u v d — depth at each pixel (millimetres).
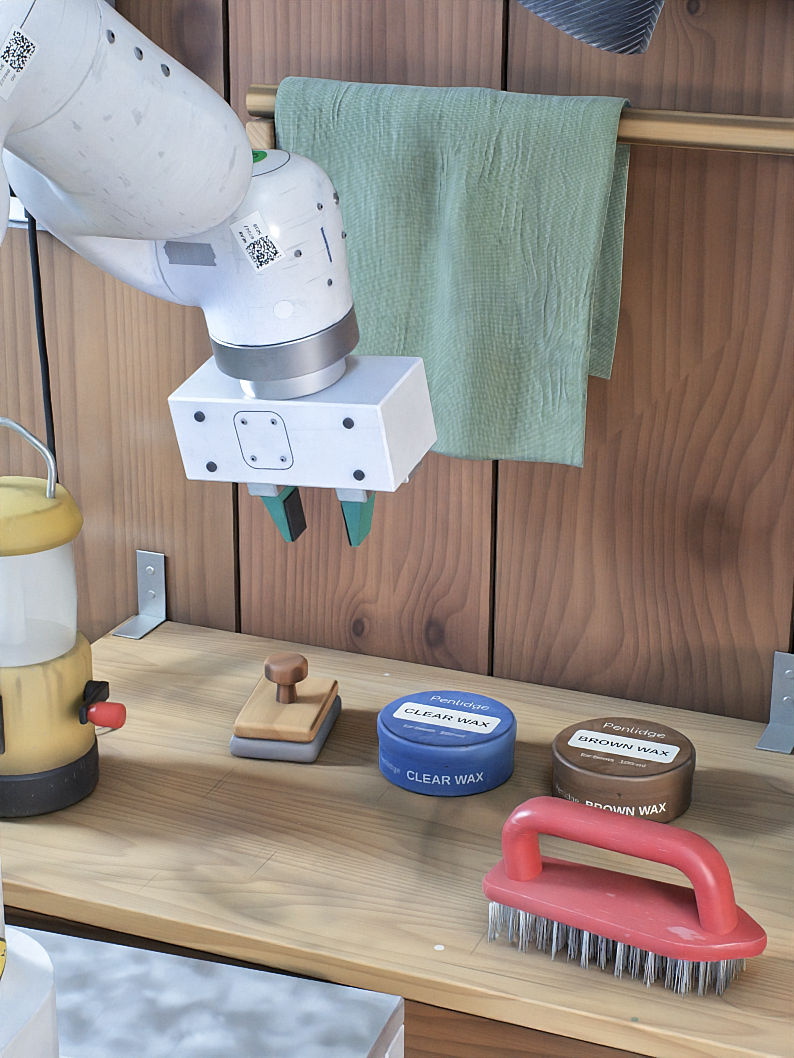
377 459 1079
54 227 1015
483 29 1391
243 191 991
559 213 1313
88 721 1338
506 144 1312
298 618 1591
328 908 1221
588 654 1504
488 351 1355
